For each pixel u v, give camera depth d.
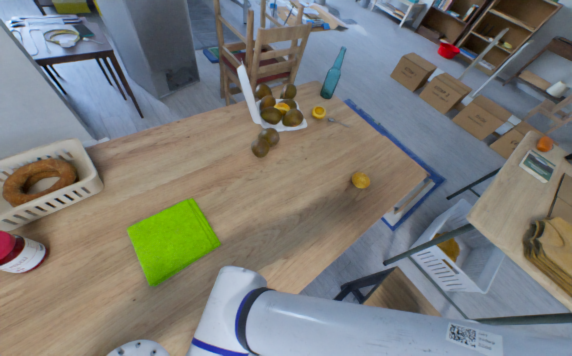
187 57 1.911
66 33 1.334
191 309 0.525
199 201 0.685
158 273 0.546
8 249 0.440
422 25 4.300
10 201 0.533
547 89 3.418
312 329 0.249
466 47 4.068
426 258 1.441
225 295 0.357
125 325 0.486
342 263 1.423
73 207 0.604
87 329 0.470
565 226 0.846
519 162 1.141
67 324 0.469
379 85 2.881
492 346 0.169
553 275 0.752
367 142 1.008
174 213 0.639
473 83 3.529
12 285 0.487
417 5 4.173
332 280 1.350
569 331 1.461
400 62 2.902
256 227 0.673
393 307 0.786
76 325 0.470
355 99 2.573
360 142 0.999
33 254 0.490
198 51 2.504
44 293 0.490
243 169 0.787
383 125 2.386
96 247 0.560
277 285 0.592
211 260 0.595
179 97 2.011
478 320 1.112
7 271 0.472
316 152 0.907
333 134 0.994
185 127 0.846
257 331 0.291
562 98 3.368
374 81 2.916
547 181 1.064
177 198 0.677
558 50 3.121
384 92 2.801
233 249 0.623
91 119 1.682
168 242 0.591
